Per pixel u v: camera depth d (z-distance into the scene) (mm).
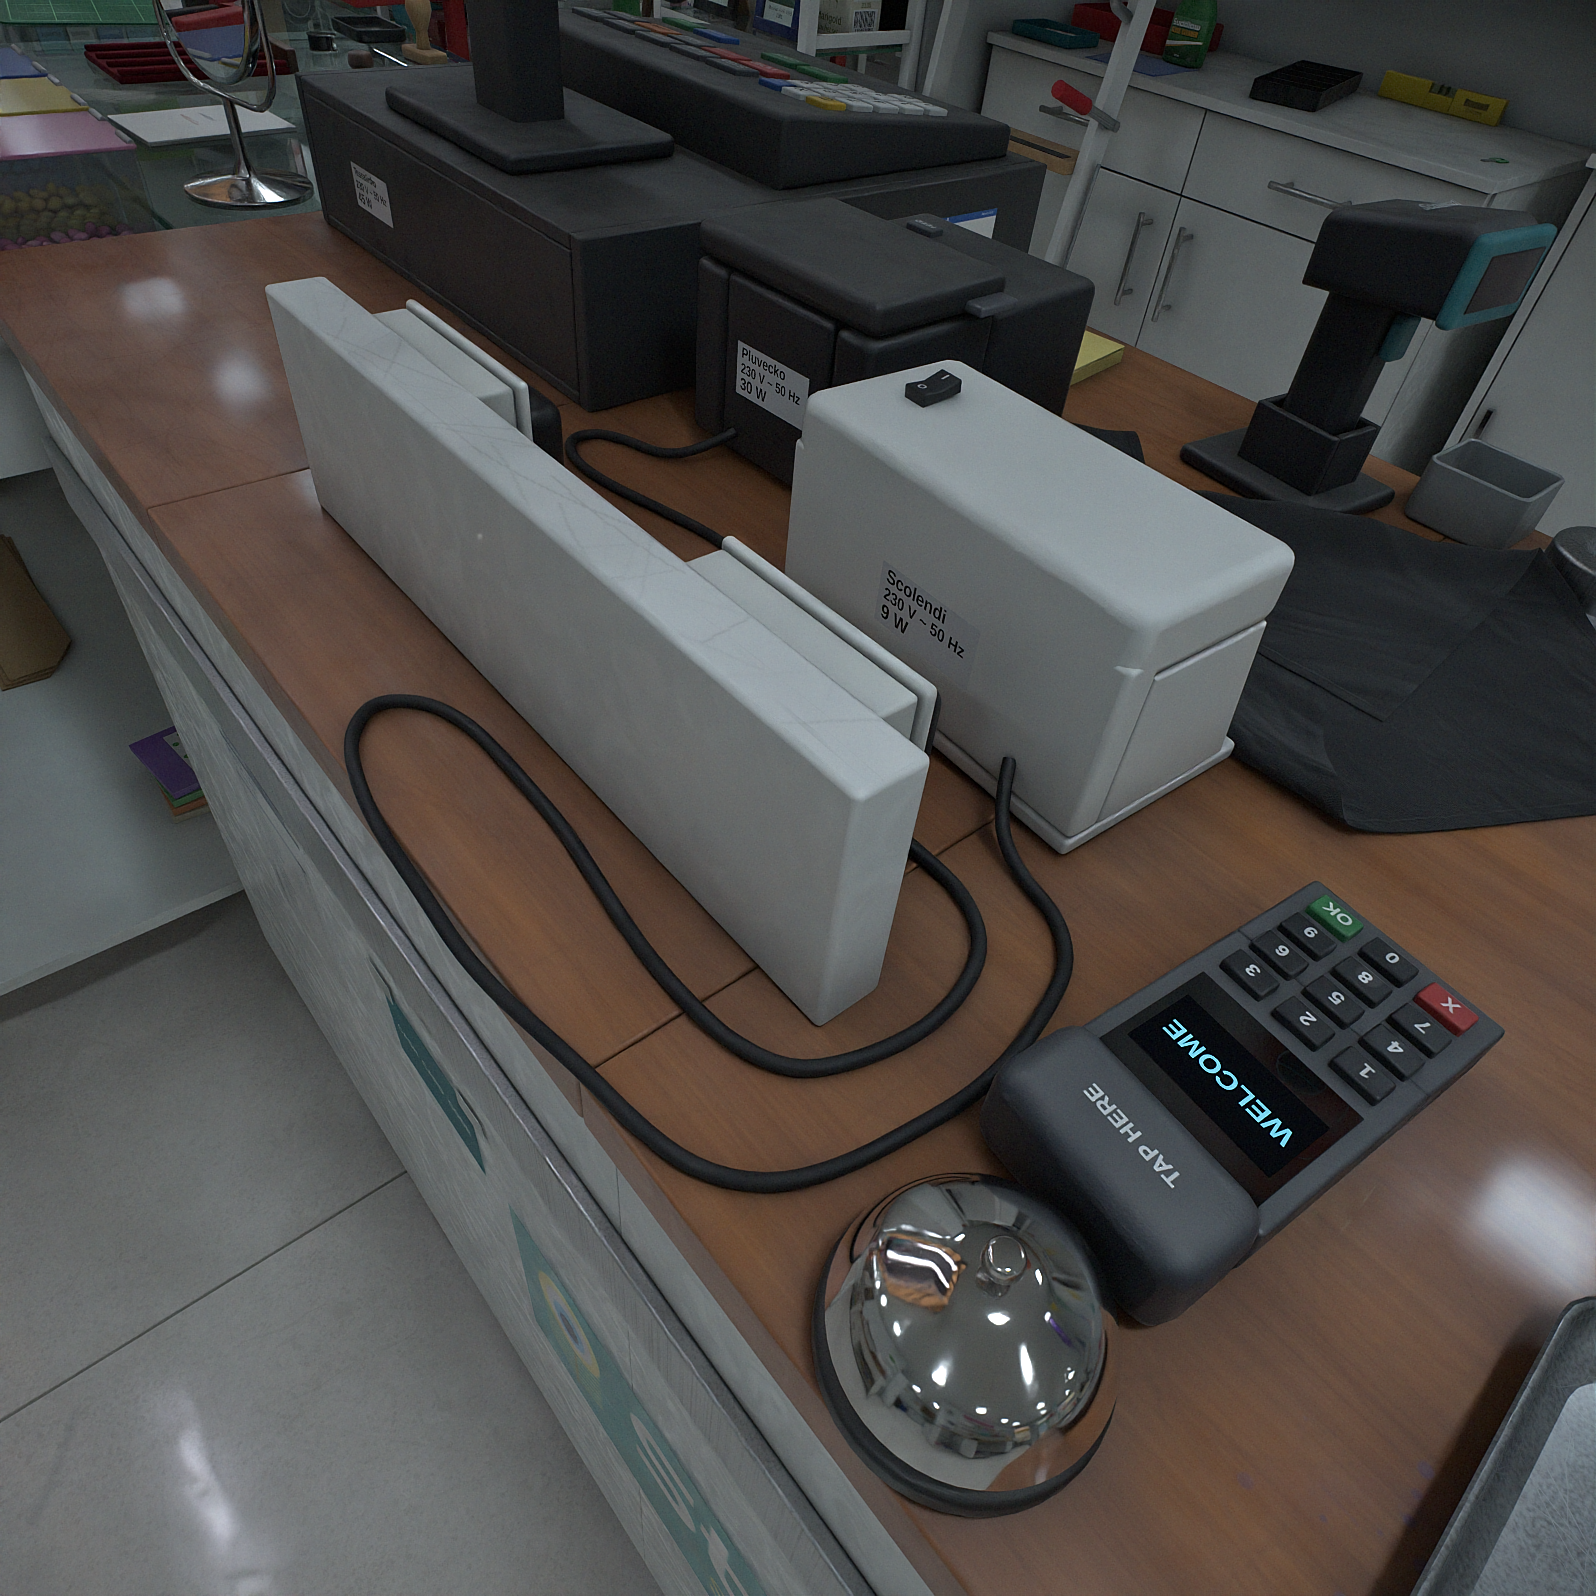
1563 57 1824
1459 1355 312
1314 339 642
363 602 523
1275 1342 310
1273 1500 281
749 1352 372
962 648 435
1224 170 1904
